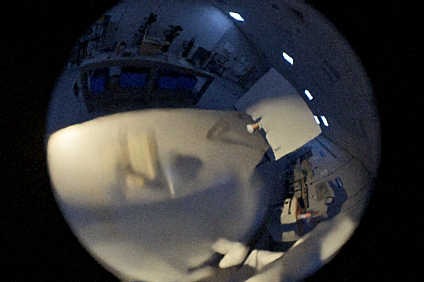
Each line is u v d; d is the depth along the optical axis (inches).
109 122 12.36
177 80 60.91
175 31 74.07
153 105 61.75
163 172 2.46
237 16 62.57
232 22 90.06
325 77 43.53
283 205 52.37
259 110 59.56
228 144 31.15
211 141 27.35
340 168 51.00
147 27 48.68
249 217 2.03
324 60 25.85
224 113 40.98
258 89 55.66
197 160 21.54
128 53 22.62
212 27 96.16
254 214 2.15
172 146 19.65
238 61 214.52
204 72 61.24
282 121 50.88
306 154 159.74
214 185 2.82
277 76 44.17
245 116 55.24
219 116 37.13
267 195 84.25
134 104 51.69
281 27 35.92
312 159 139.59
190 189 2.34
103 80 22.98
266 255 5.81
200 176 2.93
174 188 2.15
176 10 40.55
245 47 168.57
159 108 63.90
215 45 142.72
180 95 70.30
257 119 62.17
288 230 37.71
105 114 34.37
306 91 131.94
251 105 62.39
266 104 55.20
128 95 41.67
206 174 3.13
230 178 3.41
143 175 2.01
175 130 22.16
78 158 4.98
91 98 21.13
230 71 244.61
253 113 63.01
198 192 2.36
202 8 49.15
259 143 47.18
